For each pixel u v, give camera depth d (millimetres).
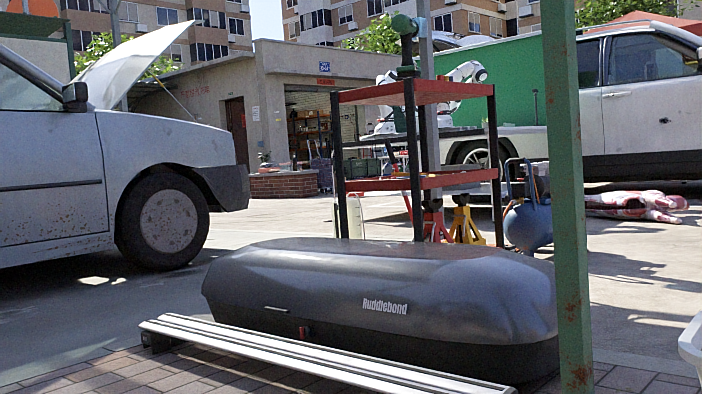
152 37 3936
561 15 1029
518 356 1334
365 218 5627
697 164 4958
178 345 1990
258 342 1670
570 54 1039
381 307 1487
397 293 1470
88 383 1689
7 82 5992
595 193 6395
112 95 3488
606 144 5430
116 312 2540
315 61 12918
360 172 10605
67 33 6425
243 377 1642
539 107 5517
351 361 1445
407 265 1530
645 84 5157
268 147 11983
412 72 2125
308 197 9561
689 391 1337
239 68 12354
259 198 10268
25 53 6121
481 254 1534
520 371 1347
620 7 16688
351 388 1505
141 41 4044
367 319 1513
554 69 1046
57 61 6355
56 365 1865
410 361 1465
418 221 2060
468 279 1402
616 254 2969
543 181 2938
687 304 2014
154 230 3411
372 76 13833
